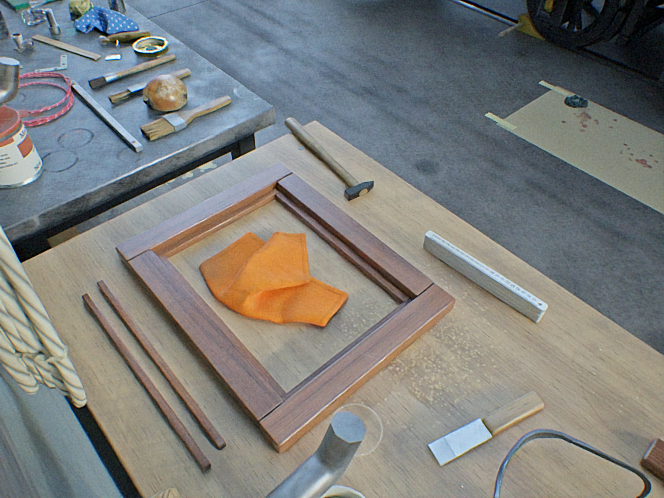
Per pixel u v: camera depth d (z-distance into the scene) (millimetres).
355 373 732
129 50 1411
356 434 133
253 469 669
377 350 758
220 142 1183
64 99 1231
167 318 824
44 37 1441
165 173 1126
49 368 303
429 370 769
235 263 902
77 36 1459
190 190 1031
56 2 1608
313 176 1068
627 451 695
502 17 3683
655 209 2319
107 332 791
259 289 825
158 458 676
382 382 756
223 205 960
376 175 1074
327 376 728
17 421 324
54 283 866
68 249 918
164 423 708
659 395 751
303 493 134
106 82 1288
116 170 1067
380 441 697
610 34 3087
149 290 830
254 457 679
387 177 1070
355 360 746
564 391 752
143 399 730
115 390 739
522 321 834
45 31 1476
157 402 716
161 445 687
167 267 877
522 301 828
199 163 1237
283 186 1000
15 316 267
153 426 704
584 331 823
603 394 750
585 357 791
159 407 713
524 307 832
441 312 811
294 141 1147
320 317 808
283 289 864
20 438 302
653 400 745
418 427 711
